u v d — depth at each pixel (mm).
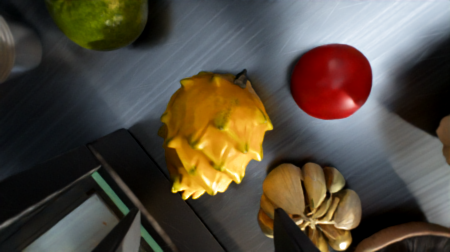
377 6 248
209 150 210
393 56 253
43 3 295
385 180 276
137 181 258
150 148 310
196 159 219
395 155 270
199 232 287
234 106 210
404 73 255
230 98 213
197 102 212
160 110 299
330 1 252
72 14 219
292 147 284
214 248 291
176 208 280
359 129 270
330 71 216
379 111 264
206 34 275
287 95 274
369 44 254
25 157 337
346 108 224
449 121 188
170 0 274
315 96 223
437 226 245
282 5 259
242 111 212
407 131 264
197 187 240
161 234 245
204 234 292
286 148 285
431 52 248
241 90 224
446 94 253
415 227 246
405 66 253
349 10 251
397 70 255
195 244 270
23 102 323
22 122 328
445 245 243
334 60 216
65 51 302
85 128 317
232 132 205
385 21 249
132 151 279
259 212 288
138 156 282
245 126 212
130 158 270
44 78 312
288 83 272
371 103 264
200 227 293
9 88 322
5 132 334
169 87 292
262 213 286
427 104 257
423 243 246
